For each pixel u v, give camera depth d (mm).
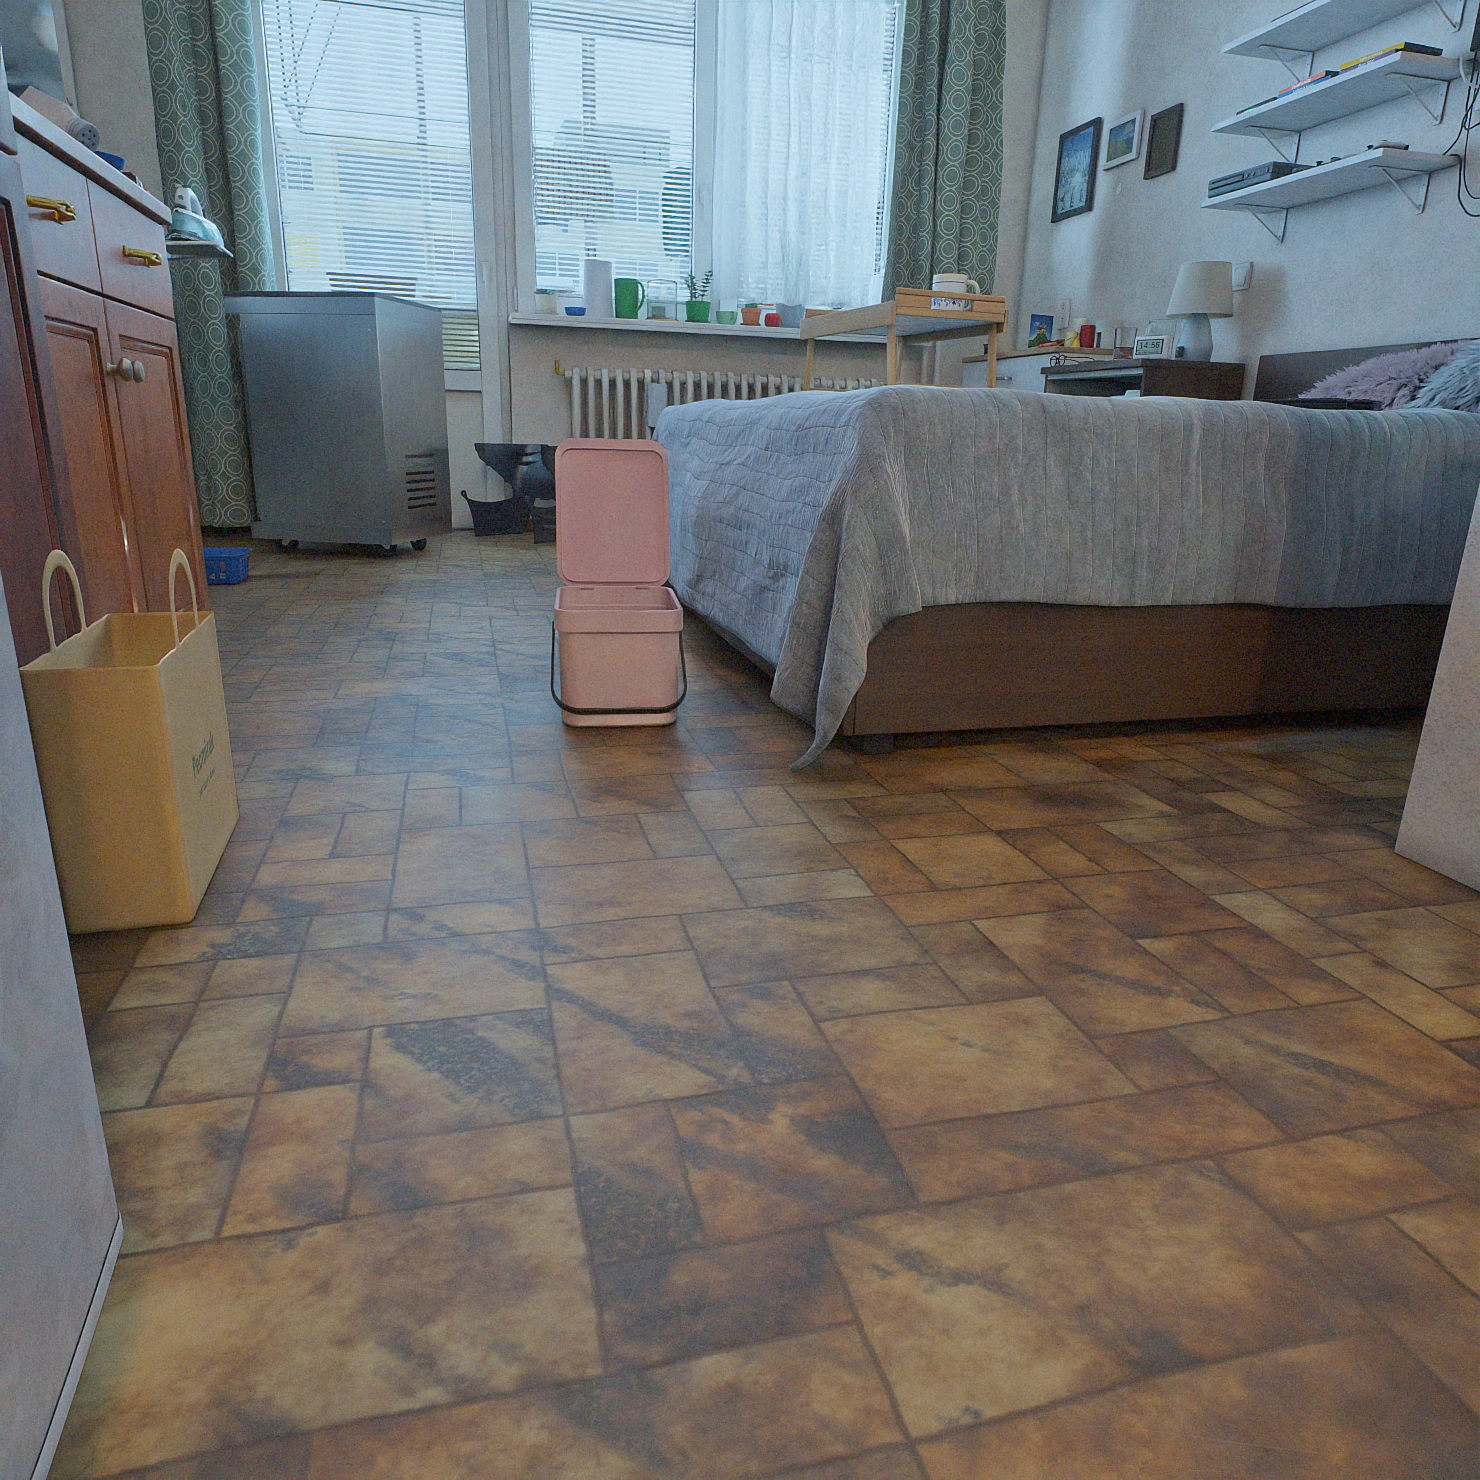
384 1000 842
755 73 4258
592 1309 554
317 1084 734
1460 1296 579
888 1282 577
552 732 1585
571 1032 805
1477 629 1096
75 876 918
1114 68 3992
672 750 1514
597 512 1796
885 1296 568
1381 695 1709
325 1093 724
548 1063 766
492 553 3711
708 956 927
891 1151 682
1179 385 3335
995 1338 543
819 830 1227
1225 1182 663
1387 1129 719
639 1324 546
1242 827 1276
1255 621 1598
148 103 3690
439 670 1956
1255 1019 851
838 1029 820
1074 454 1453
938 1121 714
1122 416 1466
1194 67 3567
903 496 1385
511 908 1008
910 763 1486
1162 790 1402
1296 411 1559
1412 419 1609
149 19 3313
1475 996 897
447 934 953
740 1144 685
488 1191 637
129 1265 574
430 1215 616
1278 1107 739
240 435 3860
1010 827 1254
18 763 404
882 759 1500
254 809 1241
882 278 4436
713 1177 654
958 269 4245
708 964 913
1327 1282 586
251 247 3557
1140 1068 780
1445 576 1654
